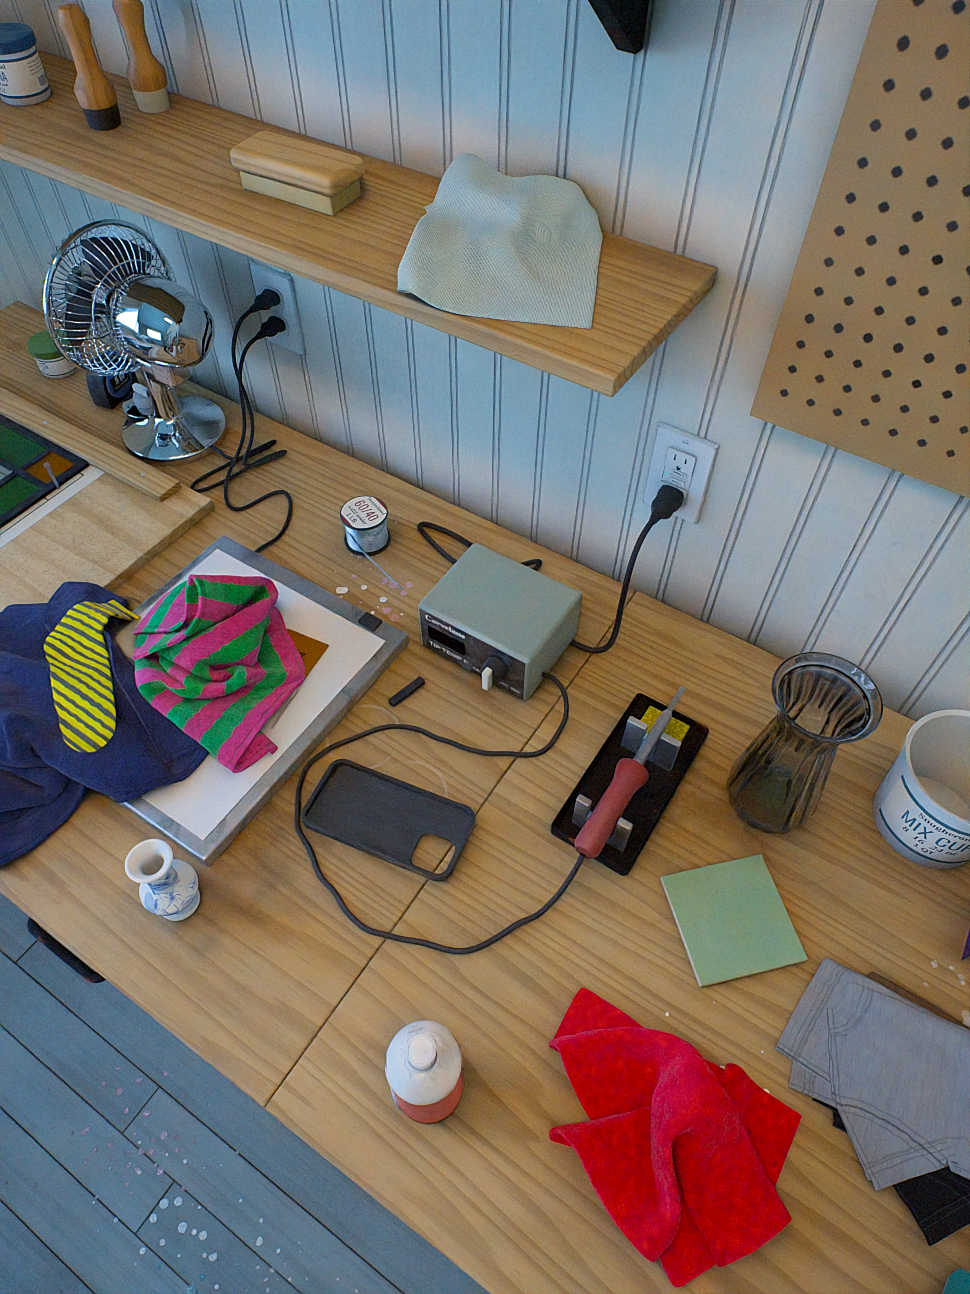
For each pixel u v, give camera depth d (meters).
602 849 0.867
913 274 0.662
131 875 0.745
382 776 0.903
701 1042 0.761
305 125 0.915
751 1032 0.767
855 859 0.869
